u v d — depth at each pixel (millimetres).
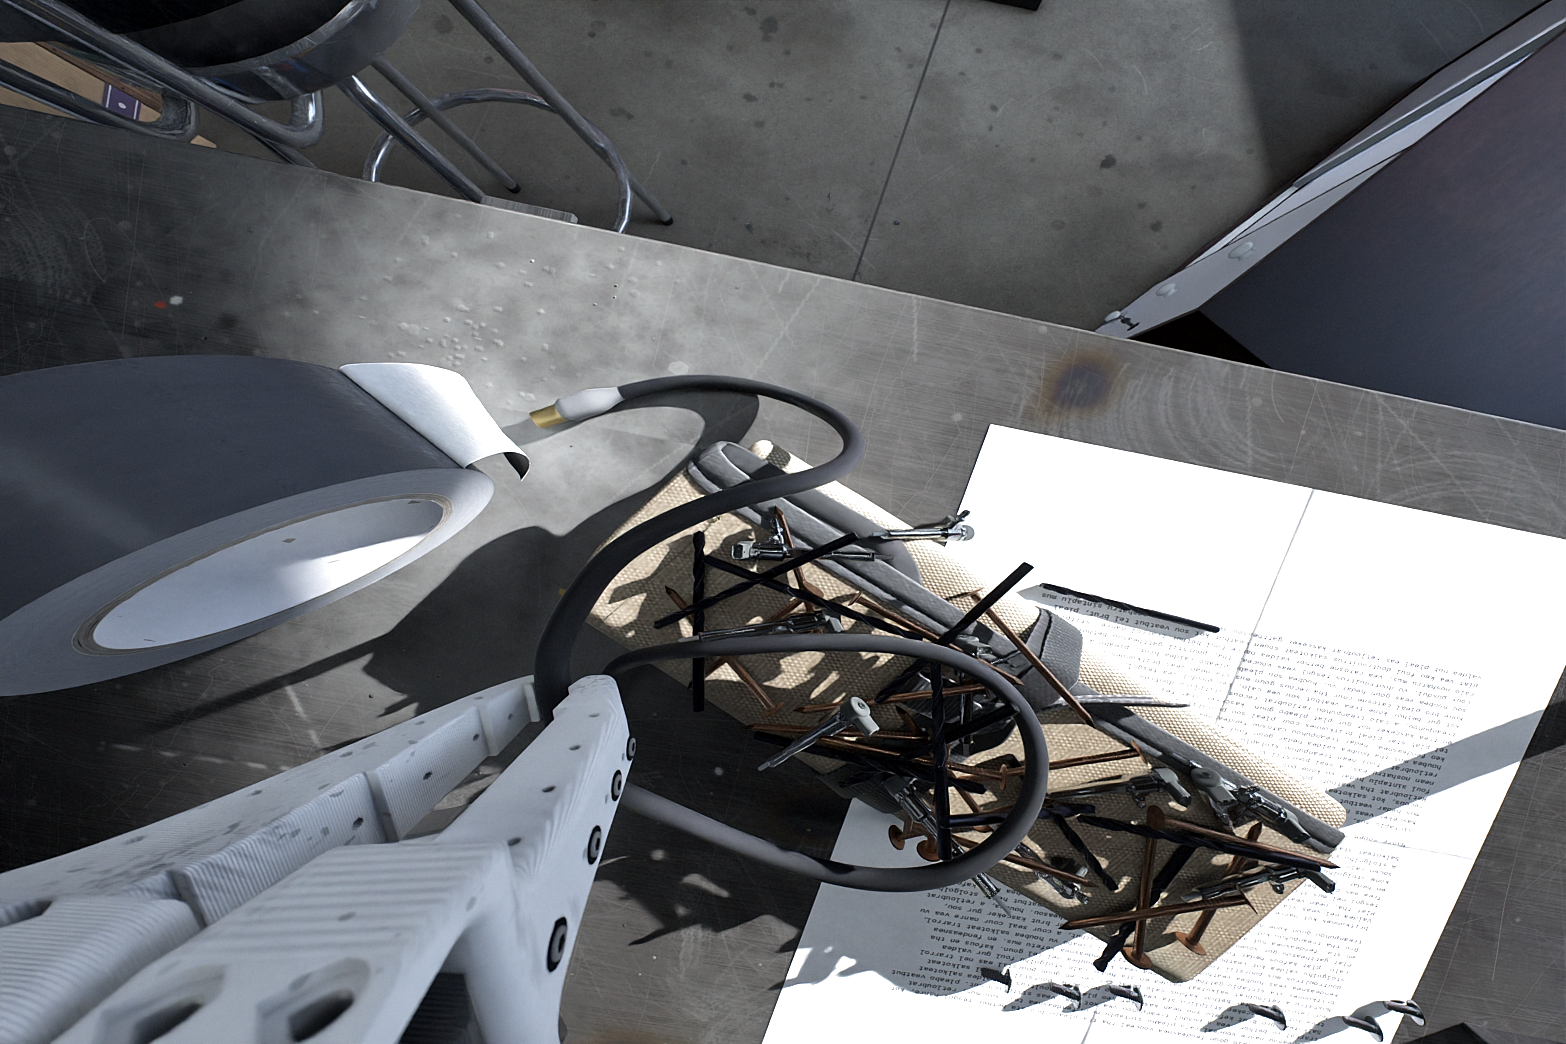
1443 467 206
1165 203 1119
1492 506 208
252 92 432
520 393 196
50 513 91
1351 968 222
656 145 1088
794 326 196
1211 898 181
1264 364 639
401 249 191
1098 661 187
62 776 204
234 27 389
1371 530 207
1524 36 783
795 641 152
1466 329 638
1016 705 151
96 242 189
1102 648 209
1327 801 193
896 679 163
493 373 195
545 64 1071
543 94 689
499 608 203
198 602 150
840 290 196
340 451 120
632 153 1088
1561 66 616
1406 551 208
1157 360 200
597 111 1080
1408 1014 219
